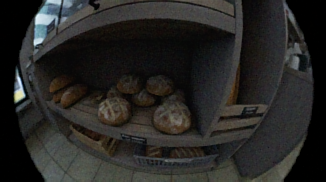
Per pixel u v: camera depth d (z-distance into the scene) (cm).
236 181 30.2
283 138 14.0
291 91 14.5
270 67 18.4
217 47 20.6
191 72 48.2
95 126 26.5
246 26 27.1
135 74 48.4
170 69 51.2
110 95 42.6
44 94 26.4
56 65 36.1
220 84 19.8
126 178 39.7
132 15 12.3
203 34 25.1
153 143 27.3
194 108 38.8
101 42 38.7
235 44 13.3
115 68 52.0
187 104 49.8
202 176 43.0
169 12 12.1
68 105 32.4
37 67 17.9
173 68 50.9
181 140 25.9
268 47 17.6
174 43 44.8
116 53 47.9
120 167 46.9
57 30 11.5
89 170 34.7
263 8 11.7
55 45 13.2
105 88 58.7
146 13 12.2
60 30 11.4
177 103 34.1
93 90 57.5
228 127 23.4
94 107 39.4
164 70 51.6
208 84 26.8
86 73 53.9
